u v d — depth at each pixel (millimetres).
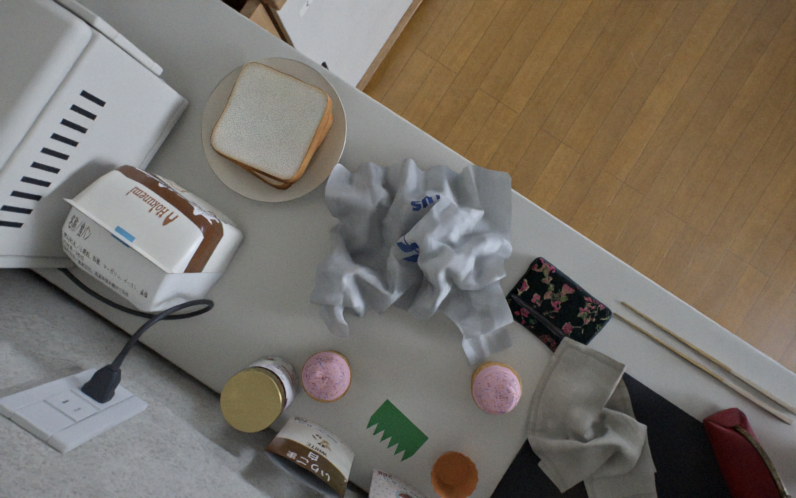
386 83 1492
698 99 1495
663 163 1488
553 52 1498
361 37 1217
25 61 413
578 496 611
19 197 460
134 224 491
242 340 619
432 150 629
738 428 580
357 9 1091
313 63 632
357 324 620
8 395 400
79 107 461
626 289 624
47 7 415
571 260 625
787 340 1471
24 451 369
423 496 604
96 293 597
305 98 579
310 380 563
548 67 1496
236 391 530
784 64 1501
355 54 1250
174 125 628
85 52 436
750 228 1483
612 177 1486
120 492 387
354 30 1148
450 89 1492
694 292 1475
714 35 1503
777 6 1507
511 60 1496
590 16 1503
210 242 528
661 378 620
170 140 627
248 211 625
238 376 530
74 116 462
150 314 614
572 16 1502
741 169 1489
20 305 550
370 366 619
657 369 621
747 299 1475
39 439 388
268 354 619
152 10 633
